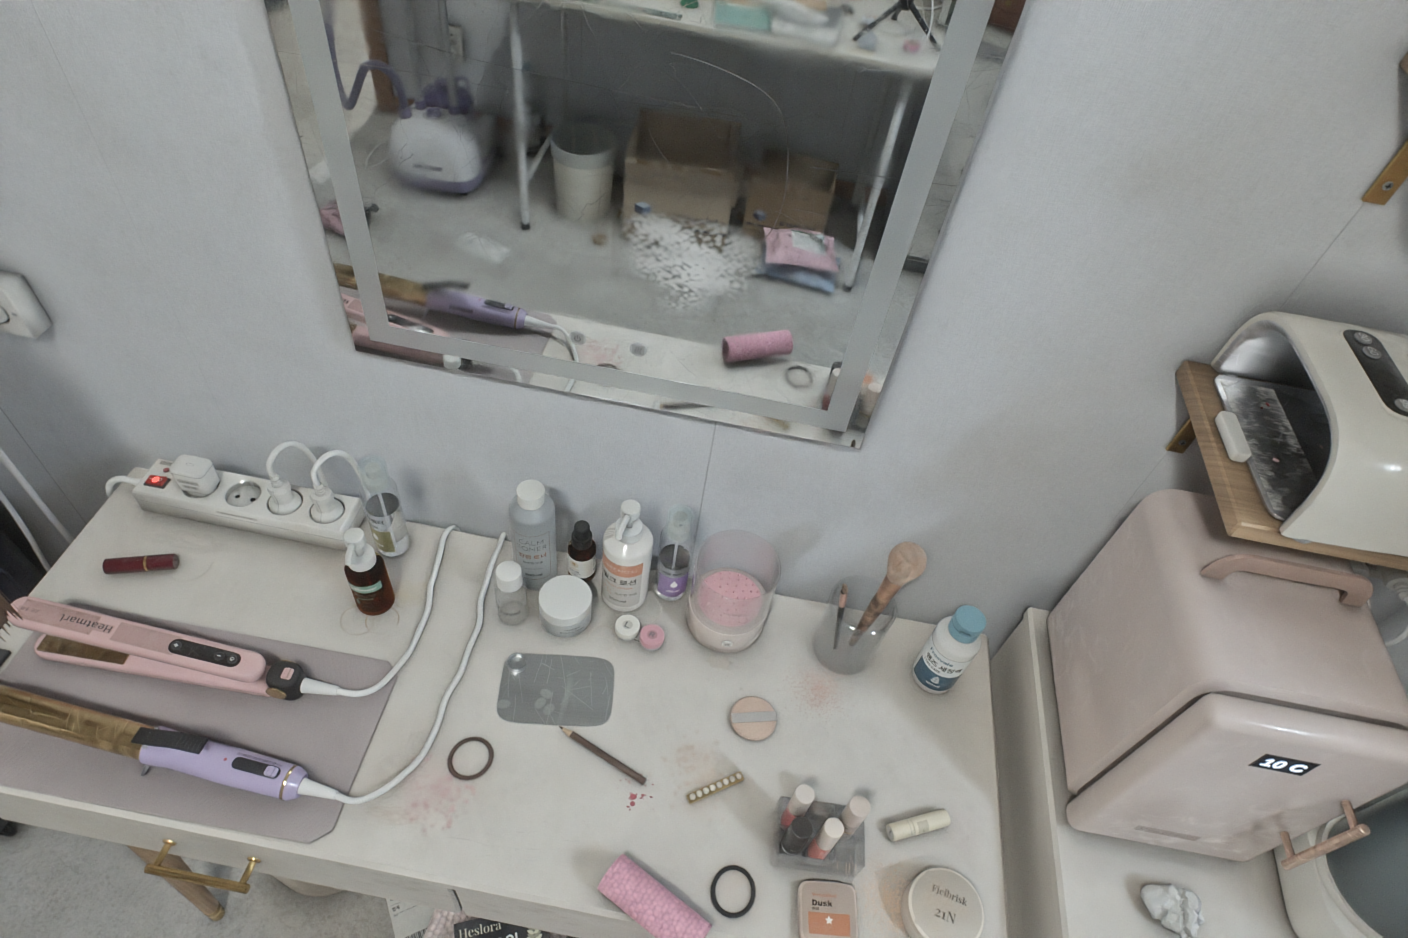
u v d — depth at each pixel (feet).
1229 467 2.191
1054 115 2.024
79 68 2.332
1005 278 2.378
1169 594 2.364
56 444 3.734
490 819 2.721
